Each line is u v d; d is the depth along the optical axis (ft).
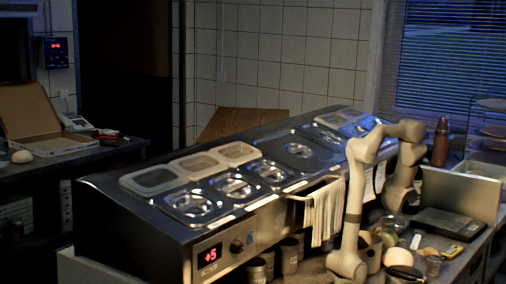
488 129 10.491
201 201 4.799
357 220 5.404
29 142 10.672
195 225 4.417
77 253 4.939
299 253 6.402
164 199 4.662
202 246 4.375
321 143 6.749
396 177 6.021
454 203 7.818
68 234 10.122
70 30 12.060
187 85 15.380
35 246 9.602
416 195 6.217
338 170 6.203
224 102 15.131
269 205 5.119
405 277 5.572
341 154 6.557
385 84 12.818
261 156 5.951
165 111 16.405
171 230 4.318
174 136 15.760
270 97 14.280
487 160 10.310
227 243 4.650
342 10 12.762
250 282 5.570
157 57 16.187
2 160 9.568
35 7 10.761
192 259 4.309
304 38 13.426
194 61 15.470
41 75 11.676
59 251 5.047
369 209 8.037
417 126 5.641
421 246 6.932
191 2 14.957
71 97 12.363
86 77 18.028
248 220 4.853
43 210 10.518
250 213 4.879
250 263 5.588
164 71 16.141
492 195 7.518
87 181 4.712
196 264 4.351
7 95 10.755
